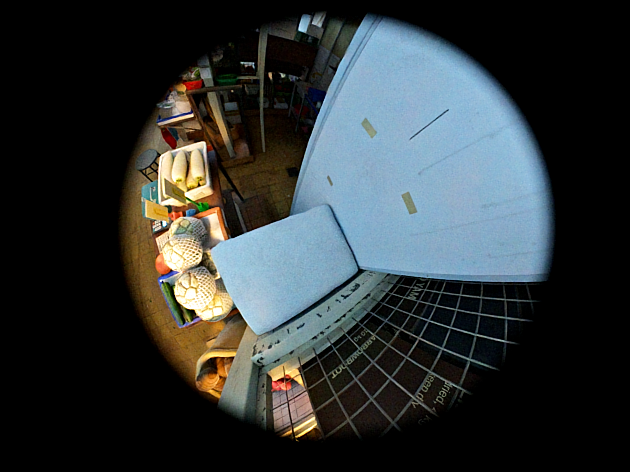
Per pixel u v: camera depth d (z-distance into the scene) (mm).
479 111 63
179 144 959
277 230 327
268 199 1590
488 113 56
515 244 75
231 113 1156
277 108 1819
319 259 367
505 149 59
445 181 137
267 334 262
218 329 889
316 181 472
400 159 182
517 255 73
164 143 807
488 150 76
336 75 180
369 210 298
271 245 310
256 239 294
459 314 191
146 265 583
